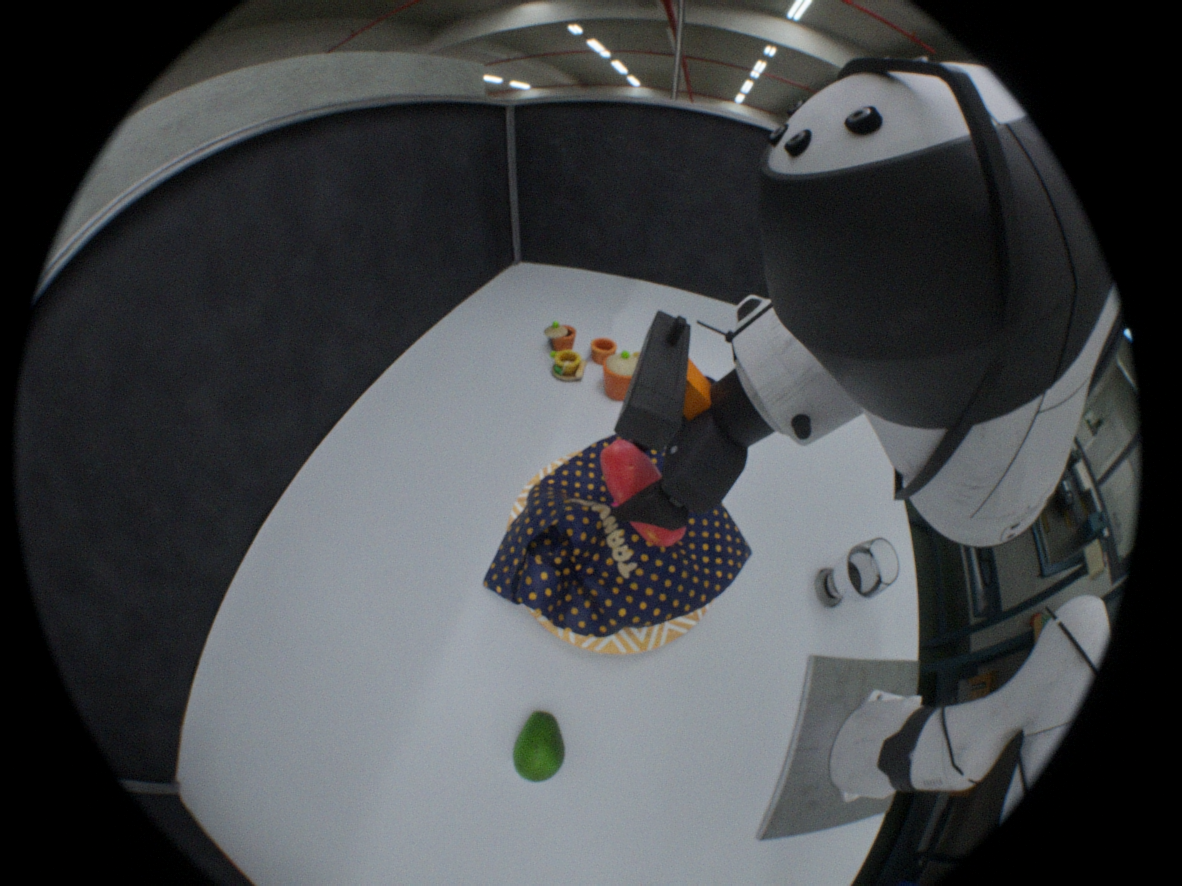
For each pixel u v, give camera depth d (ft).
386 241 1.651
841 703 0.835
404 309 2.111
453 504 1.503
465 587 1.265
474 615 1.195
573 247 3.055
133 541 0.433
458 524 1.441
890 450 0.227
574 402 1.933
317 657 0.969
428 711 0.925
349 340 1.723
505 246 3.055
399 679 0.989
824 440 1.828
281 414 1.363
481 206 2.361
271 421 1.298
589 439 1.765
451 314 2.594
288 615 1.055
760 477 1.639
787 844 0.436
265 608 1.043
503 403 1.917
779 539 1.412
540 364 2.147
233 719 0.593
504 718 0.944
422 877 0.370
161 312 0.460
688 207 2.314
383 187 1.378
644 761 0.840
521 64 10.228
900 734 0.445
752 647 1.105
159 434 0.603
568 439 1.761
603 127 1.892
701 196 2.177
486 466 1.642
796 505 1.529
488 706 0.969
